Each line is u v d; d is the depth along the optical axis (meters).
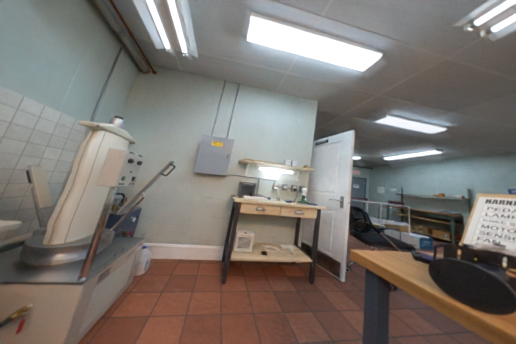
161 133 1.770
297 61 1.590
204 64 1.770
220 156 1.746
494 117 2.170
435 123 2.499
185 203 1.706
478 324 0.252
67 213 0.799
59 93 1.083
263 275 1.474
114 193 0.751
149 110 1.783
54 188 1.183
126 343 0.761
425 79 1.641
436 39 1.235
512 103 1.857
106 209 0.730
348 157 1.751
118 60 1.516
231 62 1.698
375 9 1.083
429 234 3.849
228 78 1.962
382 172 5.873
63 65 1.070
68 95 1.143
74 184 0.822
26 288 0.630
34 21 0.883
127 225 1.395
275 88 2.058
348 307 1.173
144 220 1.610
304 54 1.430
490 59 1.349
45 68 0.978
